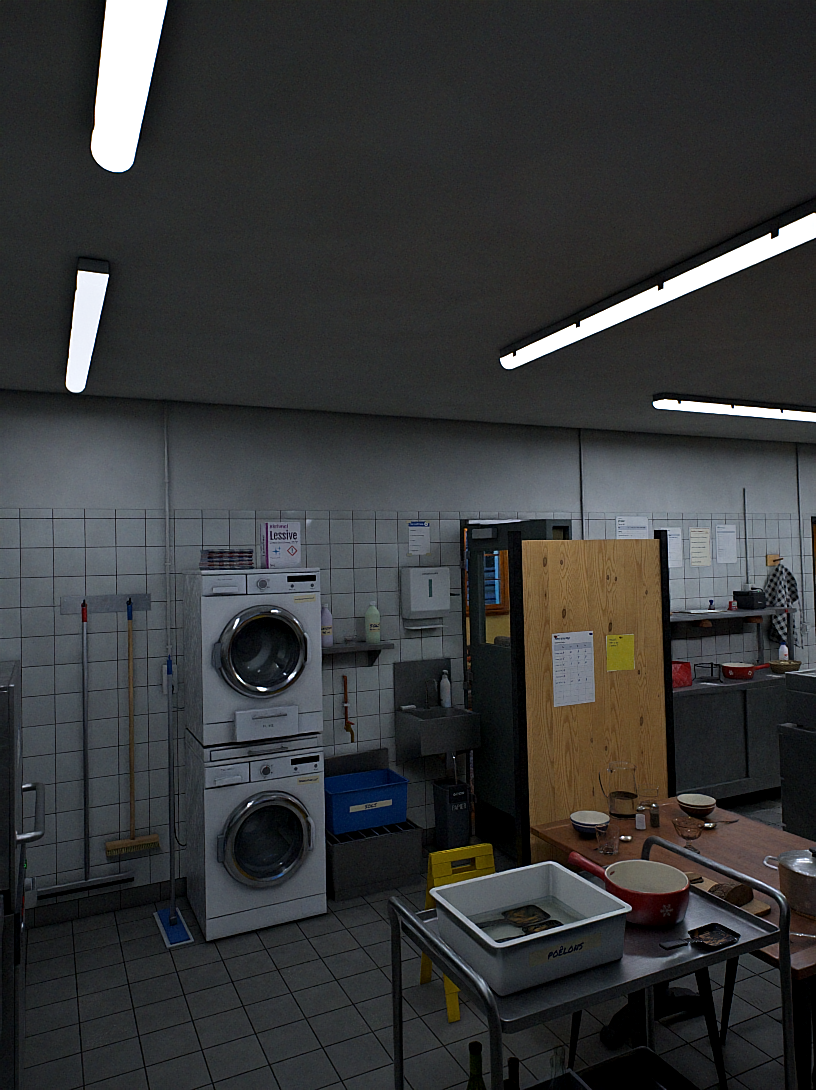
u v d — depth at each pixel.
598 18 1.288
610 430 5.507
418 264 2.328
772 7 1.275
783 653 5.711
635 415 4.941
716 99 1.525
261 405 4.344
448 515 4.899
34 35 1.299
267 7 1.244
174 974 3.336
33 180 1.778
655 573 3.339
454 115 1.555
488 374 3.740
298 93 1.470
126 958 3.483
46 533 3.881
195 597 3.759
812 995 2.280
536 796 3.030
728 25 1.314
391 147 1.668
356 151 1.681
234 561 3.770
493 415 4.817
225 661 3.617
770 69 1.437
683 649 5.738
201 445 4.236
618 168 1.784
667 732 3.330
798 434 5.927
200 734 3.674
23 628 3.822
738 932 1.885
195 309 2.690
